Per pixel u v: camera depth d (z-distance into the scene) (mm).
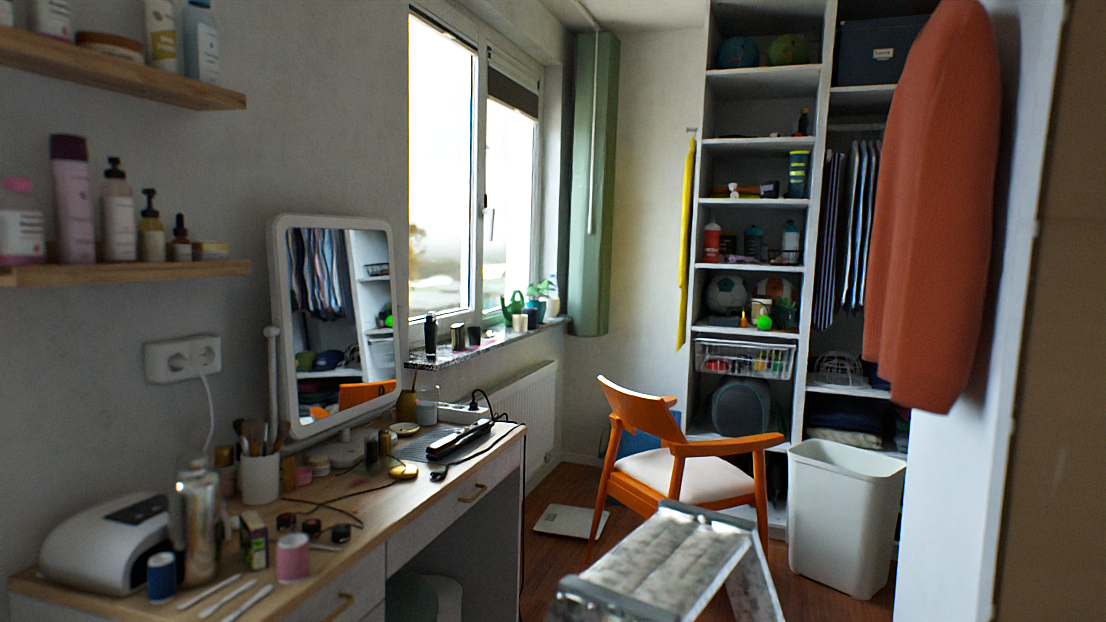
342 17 1742
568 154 3612
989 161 952
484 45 2723
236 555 1134
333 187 1749
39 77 1062
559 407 3770
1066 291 930
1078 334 931
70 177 1032
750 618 1292
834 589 2522
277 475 1365
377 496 1397
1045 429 956
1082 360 933
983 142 949
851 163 2817
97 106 1149
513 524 1970
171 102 1254
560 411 3793
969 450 1078
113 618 985
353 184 1829
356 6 1794
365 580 1215
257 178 1498
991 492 976
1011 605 994
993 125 951
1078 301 927
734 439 2302
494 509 1986
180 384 1343
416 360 2164
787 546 2859
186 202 1327
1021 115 955
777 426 3004
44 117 1072
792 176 2799
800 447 2702
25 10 1039
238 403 1490
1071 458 949
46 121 1075
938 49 1014
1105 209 906
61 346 1119
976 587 1004
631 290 3604
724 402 2942
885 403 3215
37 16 984
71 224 1039
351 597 1128
